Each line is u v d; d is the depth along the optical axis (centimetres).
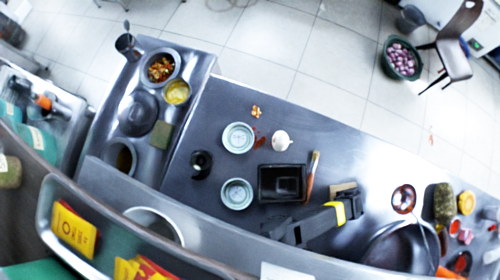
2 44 107.0
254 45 168.0
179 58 81.7
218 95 72.8
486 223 60.8
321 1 175.0
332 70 163.3
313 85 161.5
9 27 155.4
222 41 169.4
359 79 161.8
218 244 28.1
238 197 66.6
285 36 168.9
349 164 68.2
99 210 19.3
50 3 193.4
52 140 73.1
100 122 78.9
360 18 171.6
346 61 164.4
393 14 172.9
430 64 163.6
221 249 28.0
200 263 18.4
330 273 26.9
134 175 75.2
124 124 77.4
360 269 26.9
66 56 174.8
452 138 151.6
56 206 19.6
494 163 145.1
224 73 164.6
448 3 127.7
